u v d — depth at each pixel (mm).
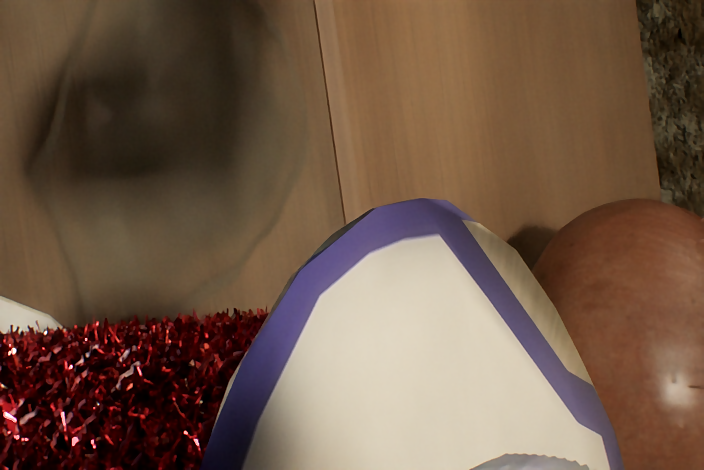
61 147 344
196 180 375
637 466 423
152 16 368
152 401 243
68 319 341
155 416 240
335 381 232
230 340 253
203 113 379
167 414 238
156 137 366
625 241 435
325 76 425
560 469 78
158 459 233
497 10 493
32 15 340
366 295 240
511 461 80
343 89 426
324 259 232
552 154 512
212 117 382
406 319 248
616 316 425
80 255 345
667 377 420
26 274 333
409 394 247
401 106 447
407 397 246
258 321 260
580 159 526
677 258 432
